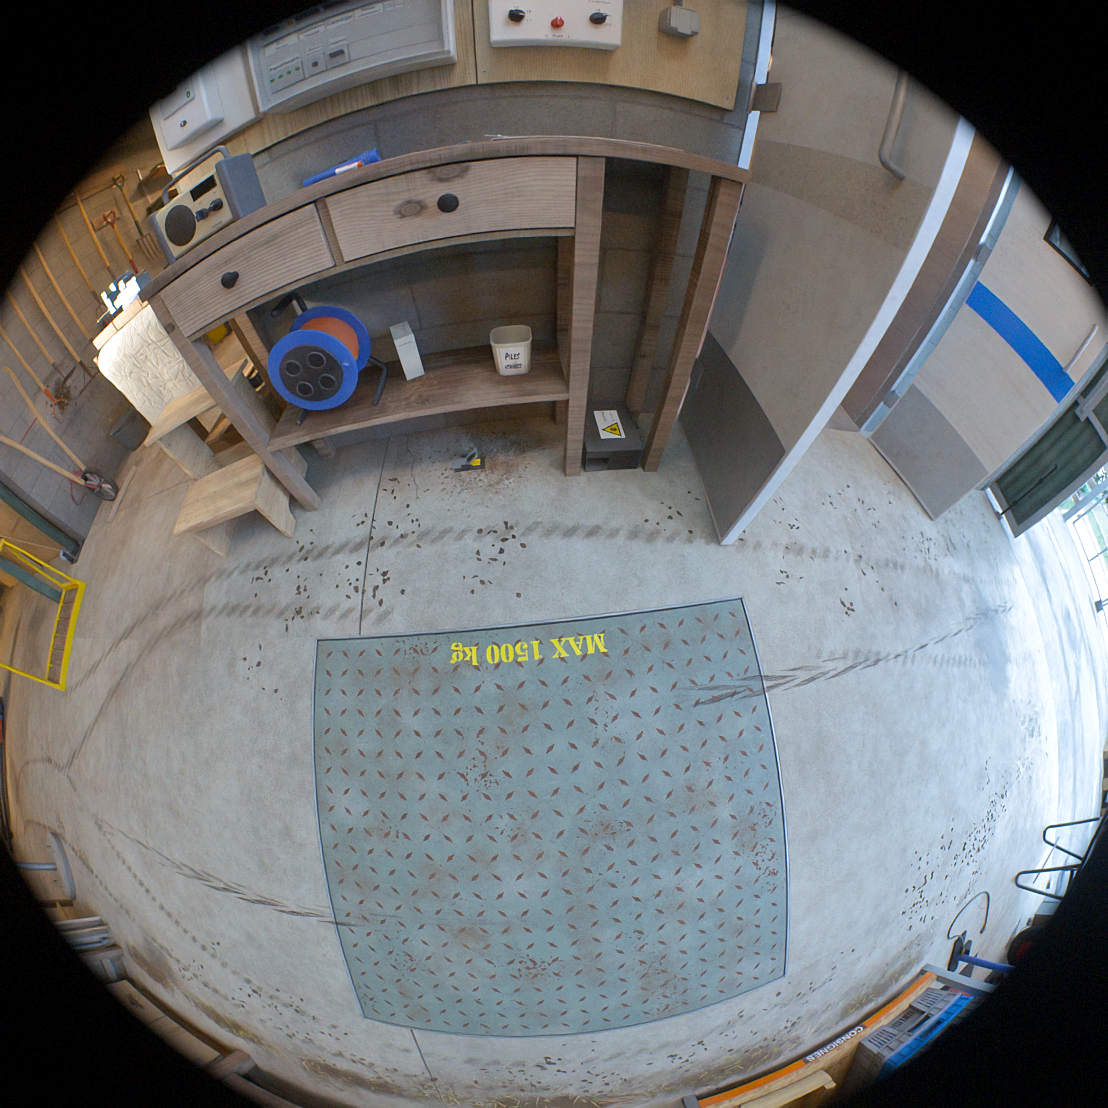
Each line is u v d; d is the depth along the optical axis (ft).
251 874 1.732
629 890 1.939
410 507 3.370
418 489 3.465
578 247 1.506
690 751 2.411
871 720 2.373
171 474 3.901
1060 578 2.903
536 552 3.147
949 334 1.928
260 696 2.520
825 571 3.057
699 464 3.409
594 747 2.452
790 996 1.155
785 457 2.017
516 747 2.454
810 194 0.930
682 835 2.120
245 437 2.257
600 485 3.464
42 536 2.460
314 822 2.082
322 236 1.127
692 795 2.258
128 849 1.356
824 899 1.659
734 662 2.704
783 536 3.230
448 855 2.065
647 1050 1.062
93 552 3.266
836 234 0.941
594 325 2.861
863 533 3.269
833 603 2.905
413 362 2.571
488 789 2.311
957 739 2.093
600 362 3.267
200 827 1.831
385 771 2.334
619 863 2.047
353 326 2.182
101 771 1.723
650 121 1.087
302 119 0.633
